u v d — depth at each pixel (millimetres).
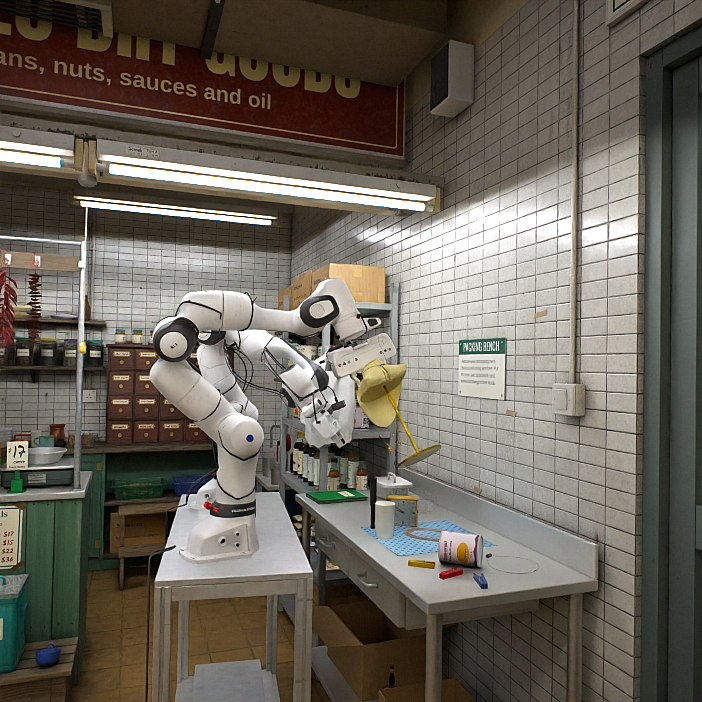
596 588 1535
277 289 4736
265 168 2074
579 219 1665
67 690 2324
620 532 1498
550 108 1794
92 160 1889
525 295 1888
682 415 1394
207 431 1688
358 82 2626
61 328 4188
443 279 2395
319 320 1650
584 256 1643
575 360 1661
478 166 2168
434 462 2429
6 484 2538
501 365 1993
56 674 2230
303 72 2538
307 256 4314
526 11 1917
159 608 1438
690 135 1391
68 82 2217
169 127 2333
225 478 1650
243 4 2085
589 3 1647
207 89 2396
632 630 1454
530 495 1840
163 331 1503
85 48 2238
